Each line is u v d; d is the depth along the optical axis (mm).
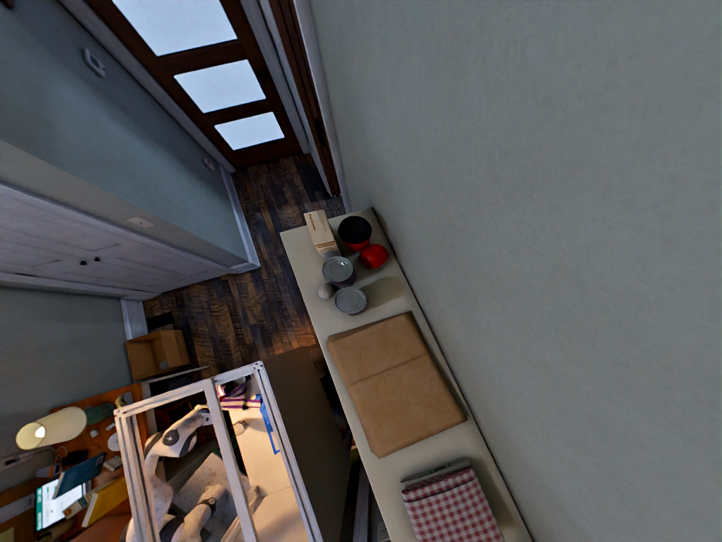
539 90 133
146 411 1608
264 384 951
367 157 547
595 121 115
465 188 237
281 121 2478
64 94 1117
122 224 1359
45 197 1052
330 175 2395
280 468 1415
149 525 839
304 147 2845
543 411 268
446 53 188
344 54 413
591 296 154
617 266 132
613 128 109
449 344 530
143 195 1344
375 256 614
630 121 103
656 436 151
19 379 1484
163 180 1582
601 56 103
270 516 1188
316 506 869
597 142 117
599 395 181
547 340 213
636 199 112
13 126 855
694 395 122
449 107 211
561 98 125
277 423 916
